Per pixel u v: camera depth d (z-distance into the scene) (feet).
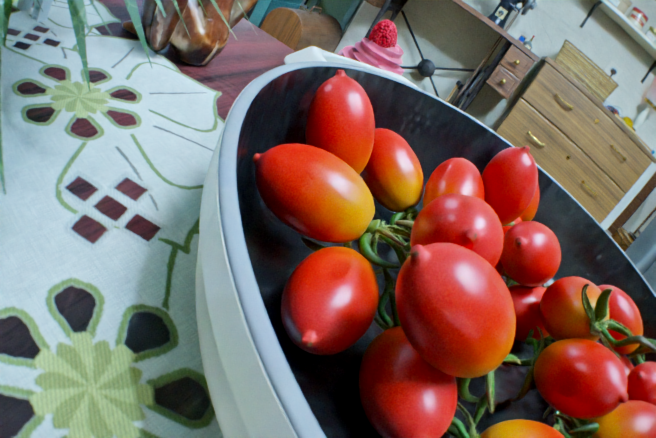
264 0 6.918
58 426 0.280
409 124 0.843
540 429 0.398
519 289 0.640
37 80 0.571
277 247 0.557
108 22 0.843
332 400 0.424
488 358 0.334
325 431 0.392
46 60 0.621
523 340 0.646
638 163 5.160
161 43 0.788
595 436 0.436
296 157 0.472
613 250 0.859
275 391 0.195
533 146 5.856
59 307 0.360
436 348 0.330
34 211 0.413
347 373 0.460
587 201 5.733
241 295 0.227
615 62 5.898
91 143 0.540
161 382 0.363
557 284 0.558
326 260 0.439
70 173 0.482
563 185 5.835
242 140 0.433
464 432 0.415
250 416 0.214
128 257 0.445
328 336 0.394
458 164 0.665
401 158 0.676
